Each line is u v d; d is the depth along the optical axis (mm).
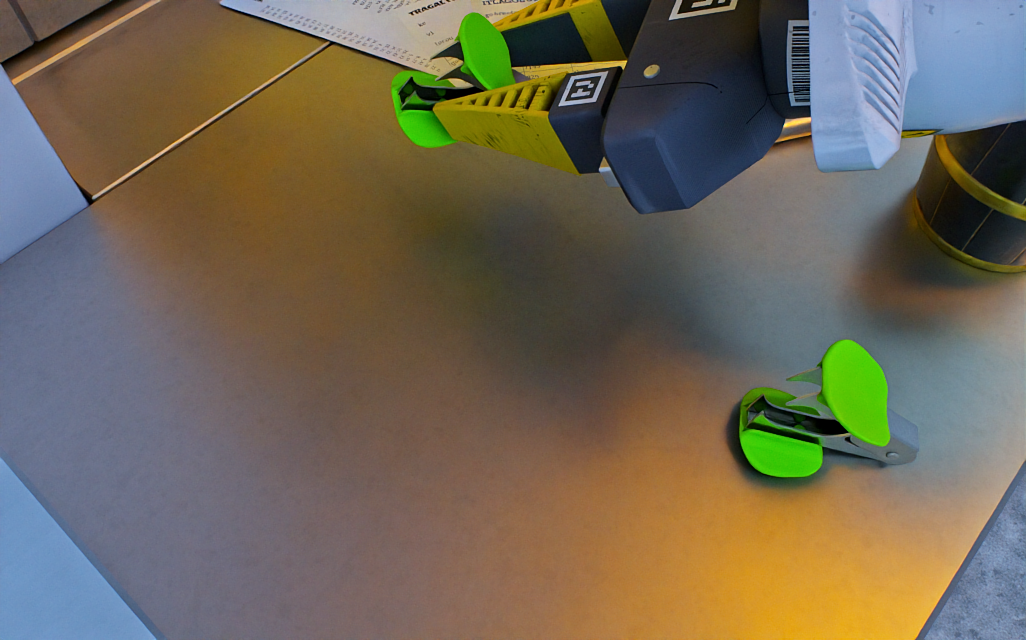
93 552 323
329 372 365
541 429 350
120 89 460
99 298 386
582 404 356
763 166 428
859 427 302
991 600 1221
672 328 376
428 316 380
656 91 284
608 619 309
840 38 224
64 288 389
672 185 293
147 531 327
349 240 403
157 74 466
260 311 382
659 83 285
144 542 325
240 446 346
